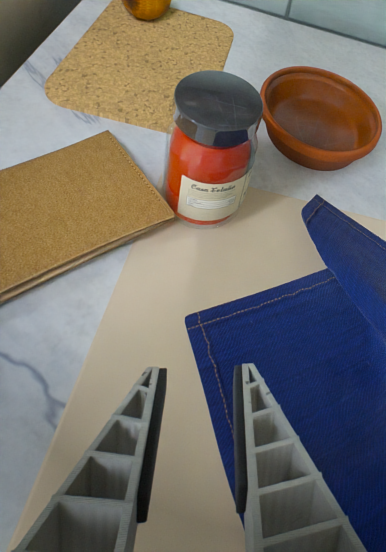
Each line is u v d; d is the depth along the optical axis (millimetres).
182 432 252
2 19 430
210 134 286
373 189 431
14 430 234
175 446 247
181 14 547
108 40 474
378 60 607
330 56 581
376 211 412
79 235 292
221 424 258
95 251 298
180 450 246
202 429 256
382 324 300
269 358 292
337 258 340
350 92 484
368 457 248
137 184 334
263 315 310
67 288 291
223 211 336
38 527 76
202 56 499
